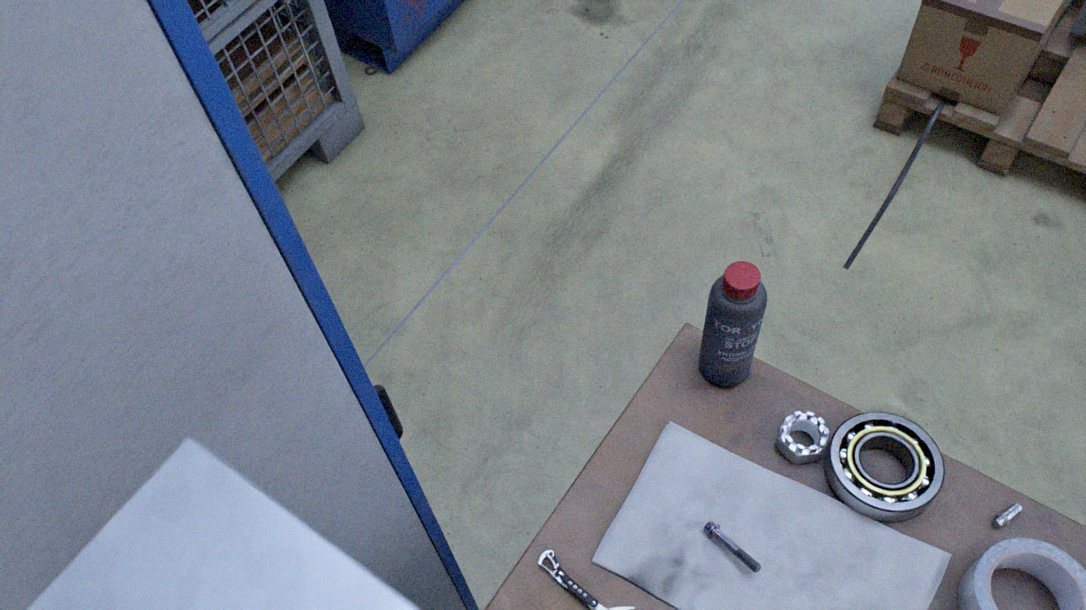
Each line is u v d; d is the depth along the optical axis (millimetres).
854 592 870
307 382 755
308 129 2379
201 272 589
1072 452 1830
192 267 580
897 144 2304
